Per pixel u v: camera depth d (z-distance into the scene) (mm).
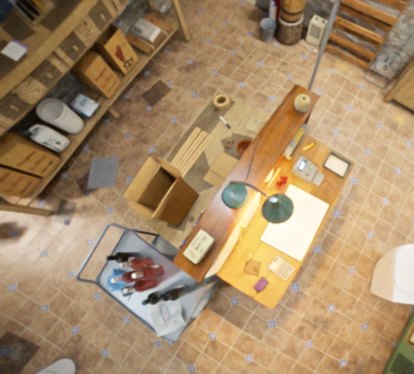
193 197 1293
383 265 1799
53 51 1514
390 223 2067
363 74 2387
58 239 2058
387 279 1686
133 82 2392
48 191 2152
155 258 1315
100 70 1900
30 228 2079
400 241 2035
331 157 1385
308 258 2018
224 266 1278
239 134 1432
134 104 2332
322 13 2282
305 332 1899
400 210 2089
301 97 924
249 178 933
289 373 1831
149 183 1056
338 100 2314
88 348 1868
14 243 2052
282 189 1316
